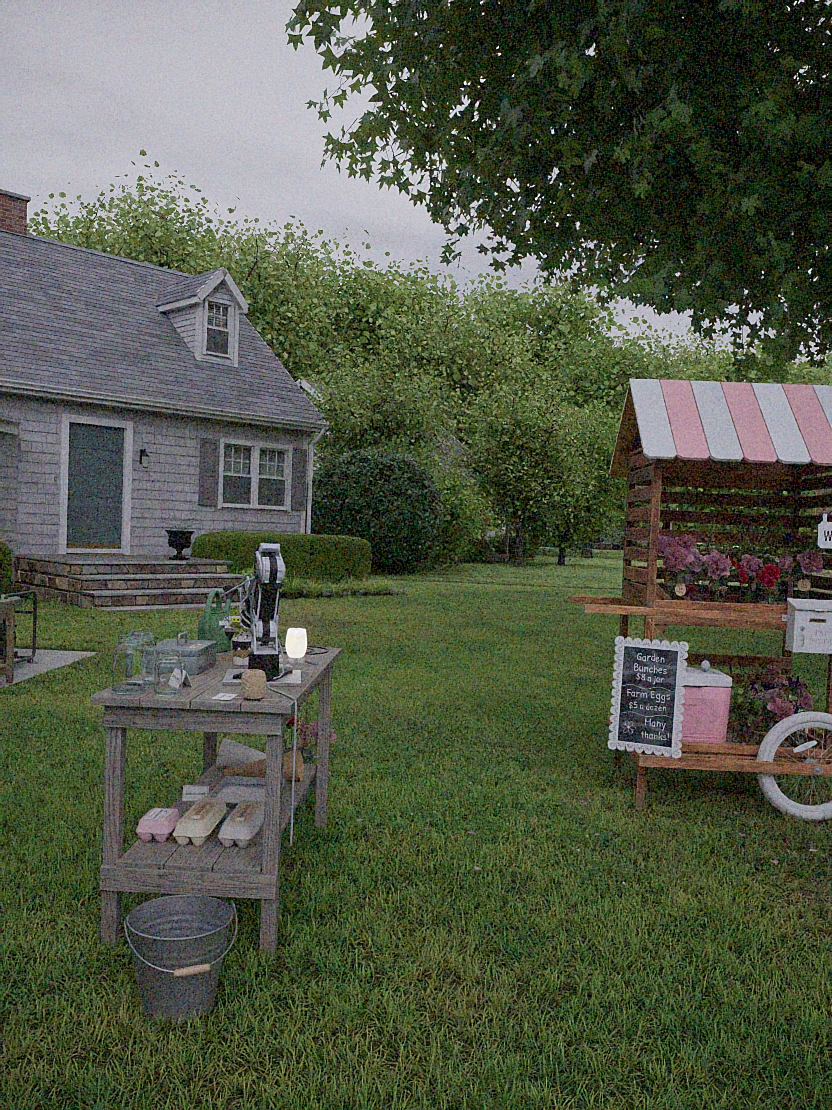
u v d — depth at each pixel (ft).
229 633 10.702
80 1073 6.900
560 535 112.412
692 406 14.303
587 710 20.978
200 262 120.848
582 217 24.737
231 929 9.347
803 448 13.553
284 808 10.635
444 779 15.059
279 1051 7.232
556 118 19.546
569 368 140.719
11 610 22.099
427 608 46.499
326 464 75.336
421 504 73.026
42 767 14.946
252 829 9.381
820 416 14.133
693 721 14.205
